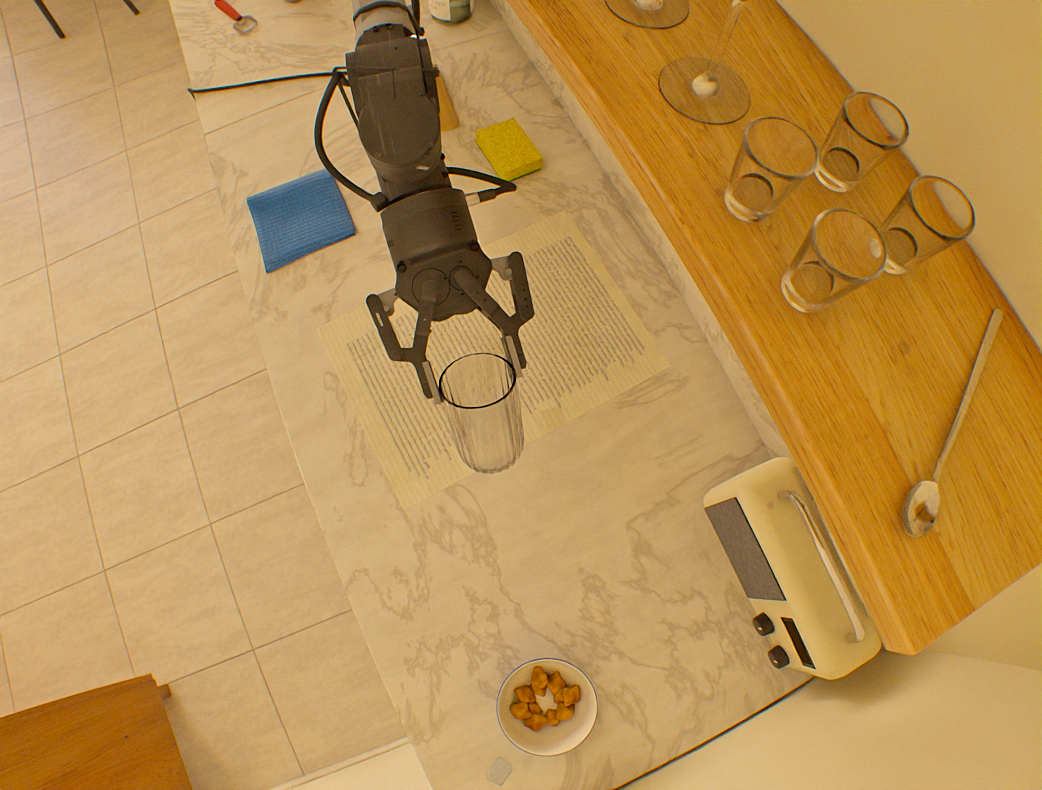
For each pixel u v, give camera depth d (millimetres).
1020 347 355
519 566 730
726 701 689
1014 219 340
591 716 638
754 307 353
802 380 340
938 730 453
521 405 788
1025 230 336
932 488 316
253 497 1639
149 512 1610
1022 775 360
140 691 1307
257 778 1418
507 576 726
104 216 1893
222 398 1718
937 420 337
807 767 508
